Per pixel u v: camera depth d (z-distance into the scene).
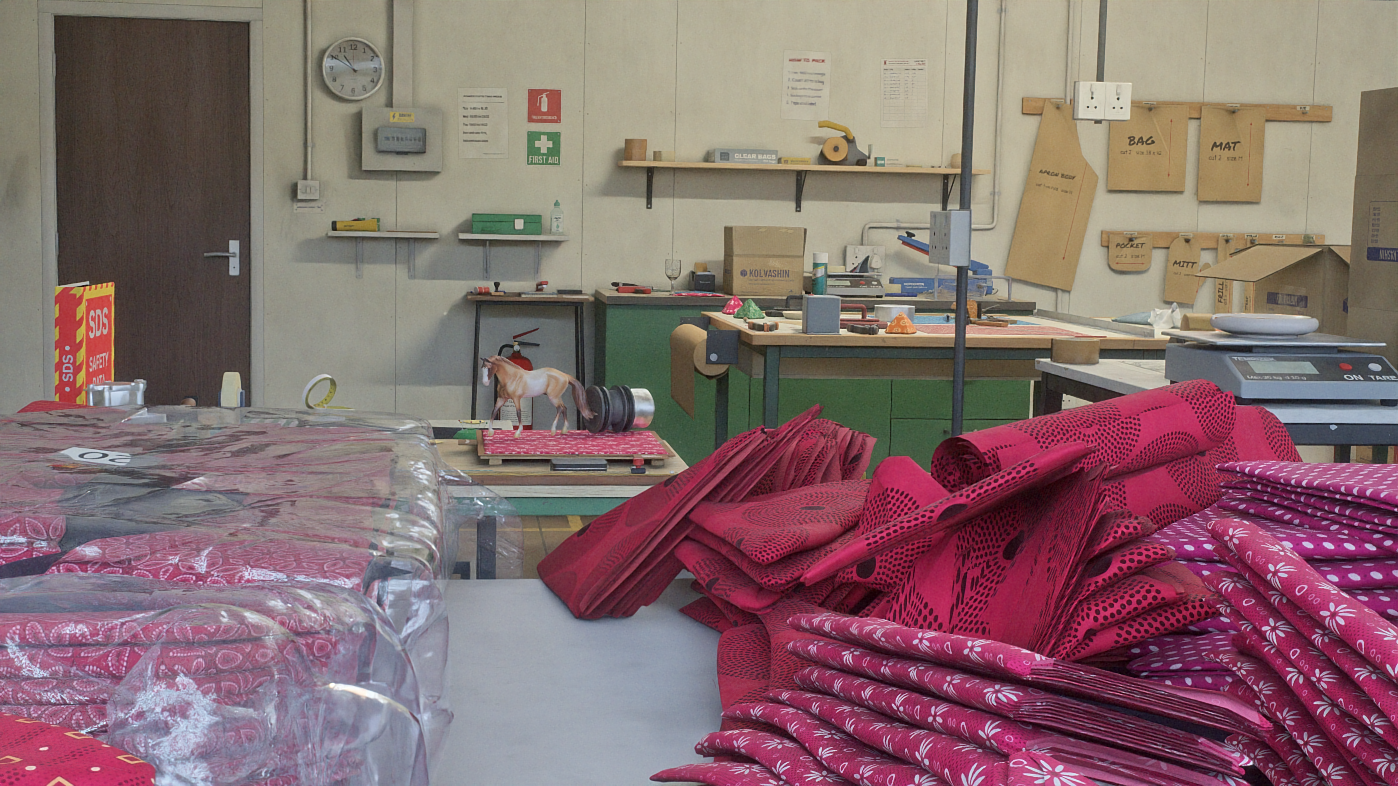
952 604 1.214
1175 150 8.051
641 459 2.918
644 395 3.424
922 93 7.910
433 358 7.755
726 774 0.960
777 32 7.804
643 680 1.329
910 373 5.725
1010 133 7.979
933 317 6.122
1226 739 1.095
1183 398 1.452
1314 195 8.186
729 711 1.098
